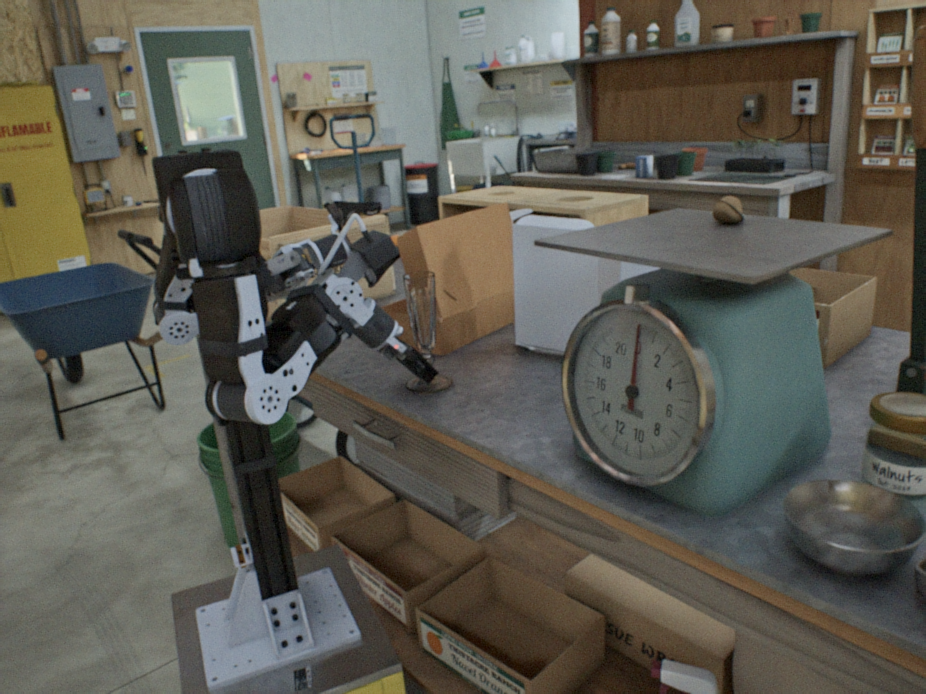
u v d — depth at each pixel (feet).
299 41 22.609
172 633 6.150
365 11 23.872
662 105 11.474
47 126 17.317
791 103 9.892
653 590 4.549
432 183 25.302
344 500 6.623
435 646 4.561
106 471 9.170
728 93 10.564
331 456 9.141
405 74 25.392
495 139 23.880
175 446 9.744
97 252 20.048
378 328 3.367
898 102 8.814
